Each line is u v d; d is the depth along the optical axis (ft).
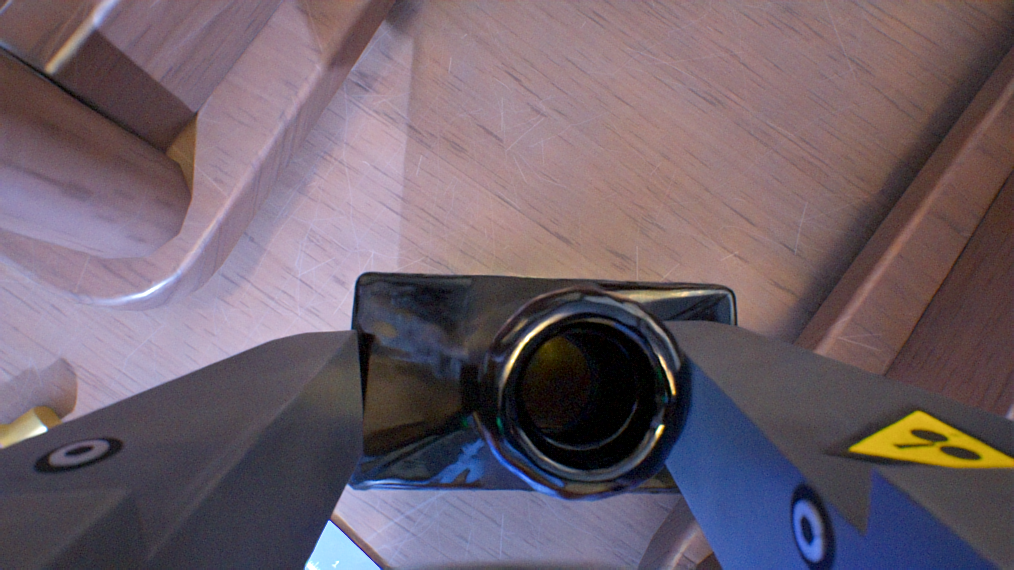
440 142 0.774
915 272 0.635
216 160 0.592
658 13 0.819
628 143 0.794
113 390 0.708
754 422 0.238
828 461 0.207
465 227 0.764
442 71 0.786
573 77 0.799
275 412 0.261
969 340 0.542
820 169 0.811
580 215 0.777
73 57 0.435
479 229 0.765
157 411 0.268
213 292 0.730
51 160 0.402
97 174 0.448
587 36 0.807
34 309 0.712
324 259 0.745
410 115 0.775
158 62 0.510
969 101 0.840
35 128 0.382
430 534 0.717
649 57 0.811
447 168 0.771
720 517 0.279
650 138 0.797
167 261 0.577
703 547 0.584
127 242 0.532
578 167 0.785
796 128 0.815
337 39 0.618
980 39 0.853
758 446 0.234
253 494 0.231
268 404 0.270
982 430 0.230
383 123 0.771
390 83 0.778
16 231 0.452
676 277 0.778
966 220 0.647
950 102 0.837
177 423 0.253
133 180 0.491
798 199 0.803
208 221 0.584
